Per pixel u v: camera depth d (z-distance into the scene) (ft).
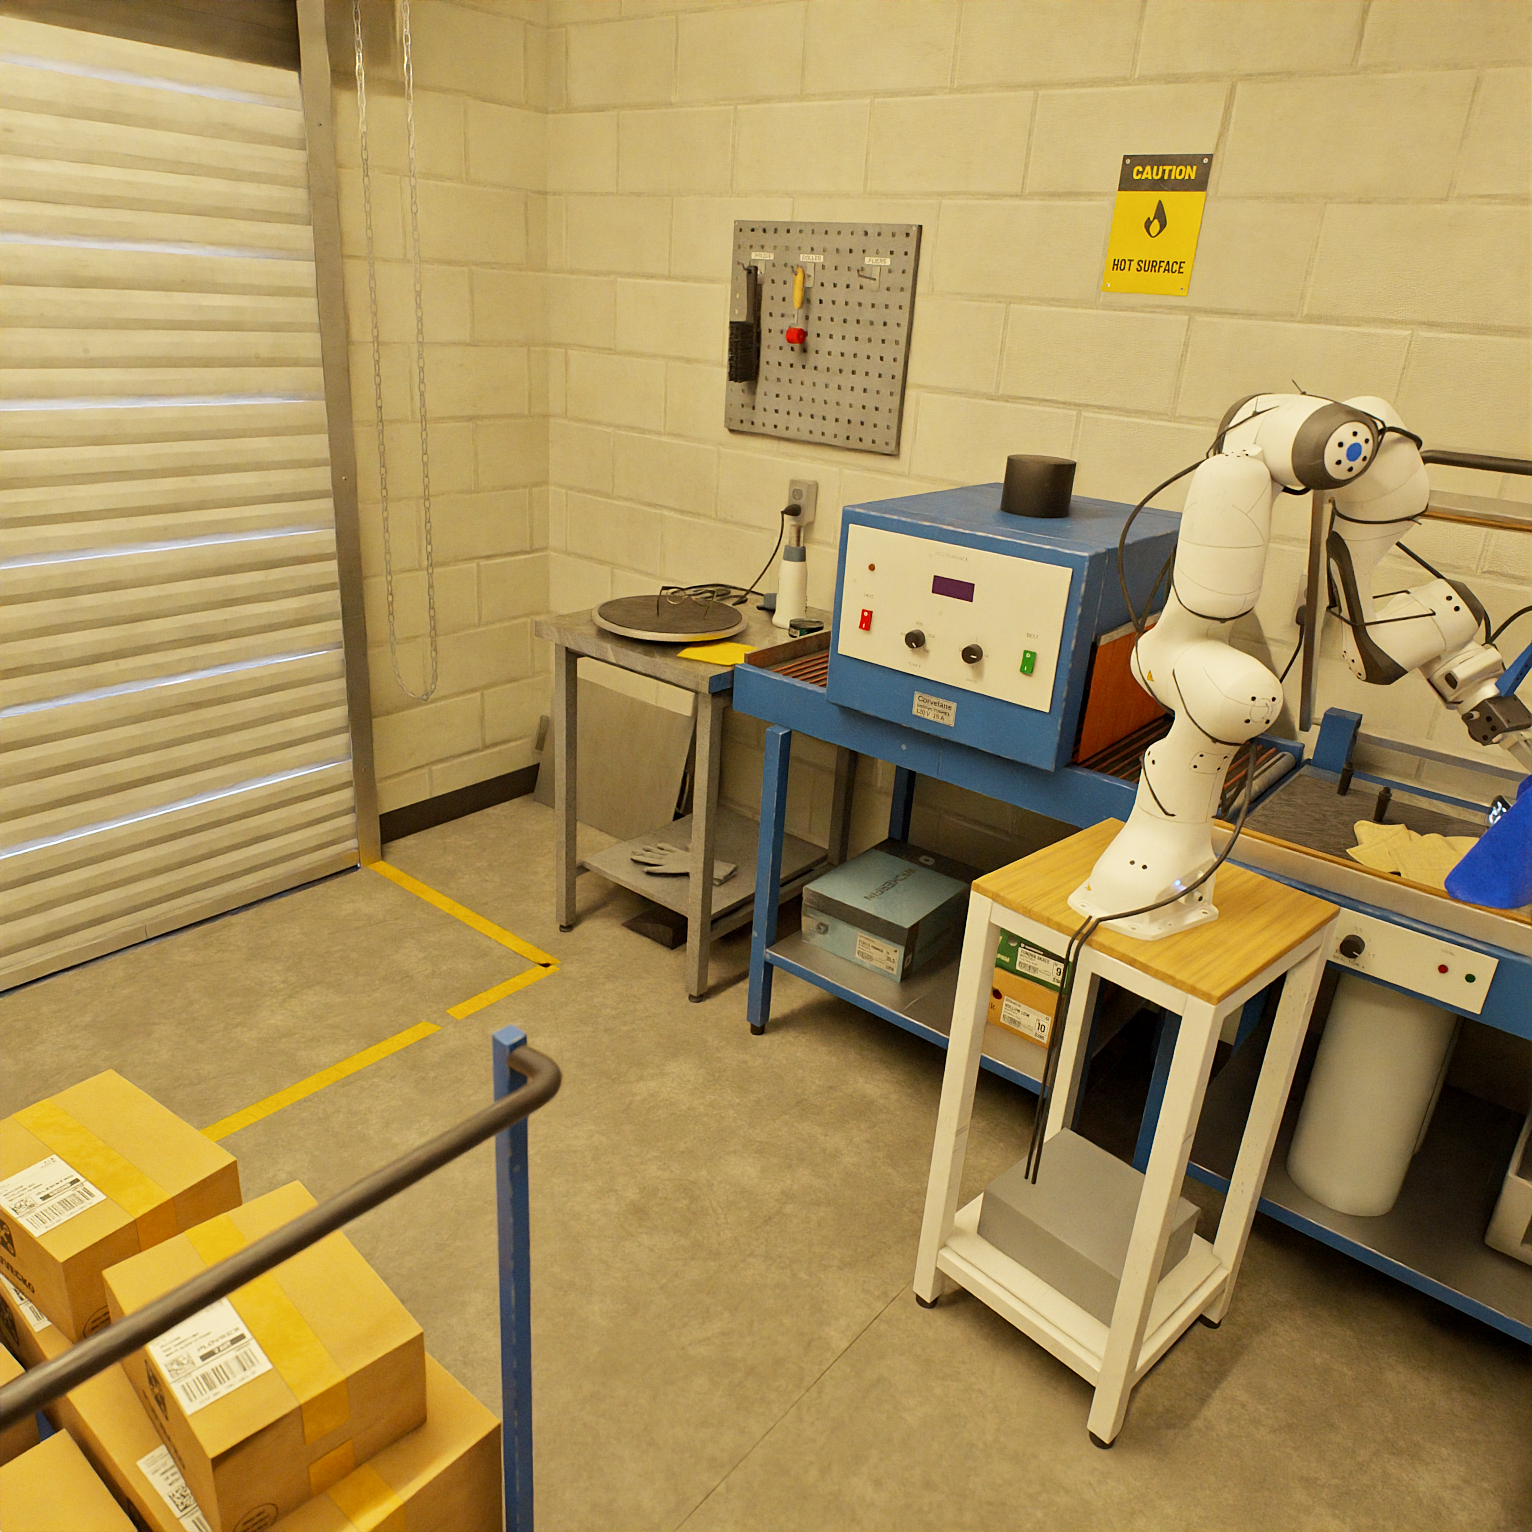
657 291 10.381
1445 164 6.555
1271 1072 6.028
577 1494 5.524
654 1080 8.425
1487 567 6.917
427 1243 6.886
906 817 9.822
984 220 8.323
